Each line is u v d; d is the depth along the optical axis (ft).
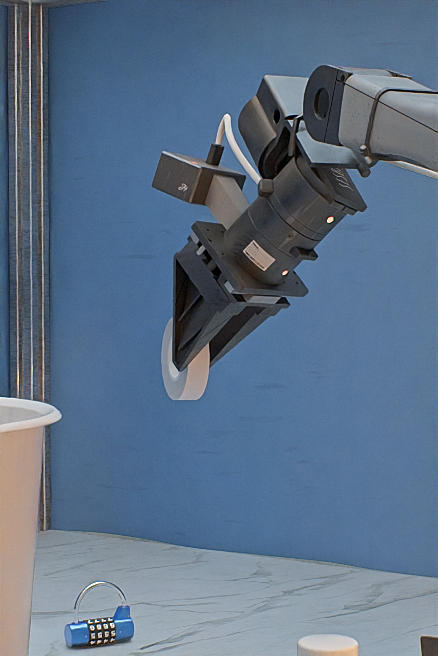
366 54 5.276
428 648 3.225
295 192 3.408
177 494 5.804
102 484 6.068
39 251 6.068
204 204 3.650
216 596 4.899
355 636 4.358
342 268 5.377
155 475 5.893
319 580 5.149
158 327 5.858
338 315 5.396
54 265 6.102
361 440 5.352
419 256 5.172
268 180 3.463
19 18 6.003
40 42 6.016
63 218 6.066
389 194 5.241
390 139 2.982
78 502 6.114
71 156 6.033
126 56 5.889
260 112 3.582
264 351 5.554
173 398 3.791
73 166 6.031
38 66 6.028
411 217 5.188
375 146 3.045
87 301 6.041
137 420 5.950
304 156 3.375
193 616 4.615
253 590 4.990
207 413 5.697
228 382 5.642
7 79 6.069
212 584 5.086
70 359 6.084
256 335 5.569
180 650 4.201
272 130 3.528
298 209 3.415
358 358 5.350
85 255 6.031
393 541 5.276
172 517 5.827
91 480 6.088
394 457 5.263
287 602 4.808
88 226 6.018
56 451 6.133
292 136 3.416
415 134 2.891
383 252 5.265
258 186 3.471
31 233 5.989
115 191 5.953
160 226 5.832
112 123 5.941
